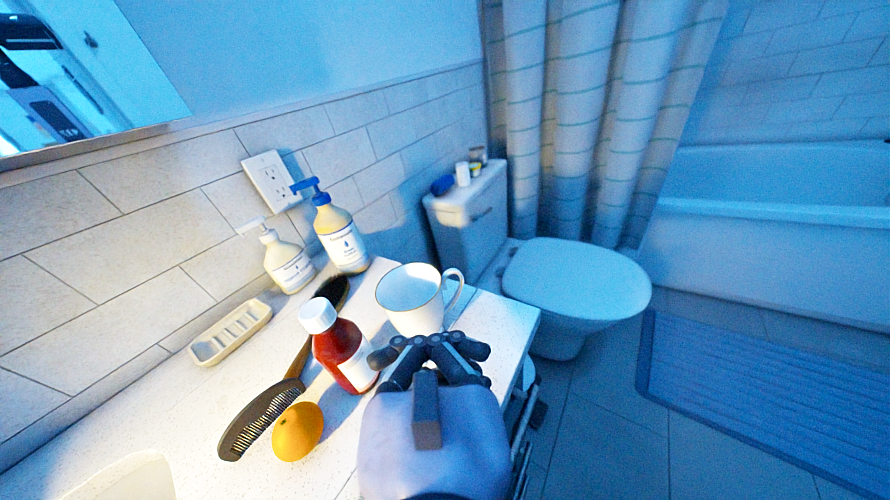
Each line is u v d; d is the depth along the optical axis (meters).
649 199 1.013
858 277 0.846
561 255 0.973
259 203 0.491
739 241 0.973
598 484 0.762
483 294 0.384
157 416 0.337
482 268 1.030
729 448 0.761
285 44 0.479
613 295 0.776
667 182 1.493
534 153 1.095
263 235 0.442
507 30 0.875
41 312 0.320
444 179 0.819
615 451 0.813
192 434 0.305
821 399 0.794
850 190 1.066
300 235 0.570
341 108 0.587
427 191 0.916
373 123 0.667
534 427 0.913
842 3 0.944
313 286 0.504
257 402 0.272
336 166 0.607
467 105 1.012
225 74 0.420
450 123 0.944
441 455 0.120
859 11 0.935
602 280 0.831
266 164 0.471
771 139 1.225
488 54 0.991
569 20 0.782
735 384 0.871
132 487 0.323
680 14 0.656
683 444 0.790
